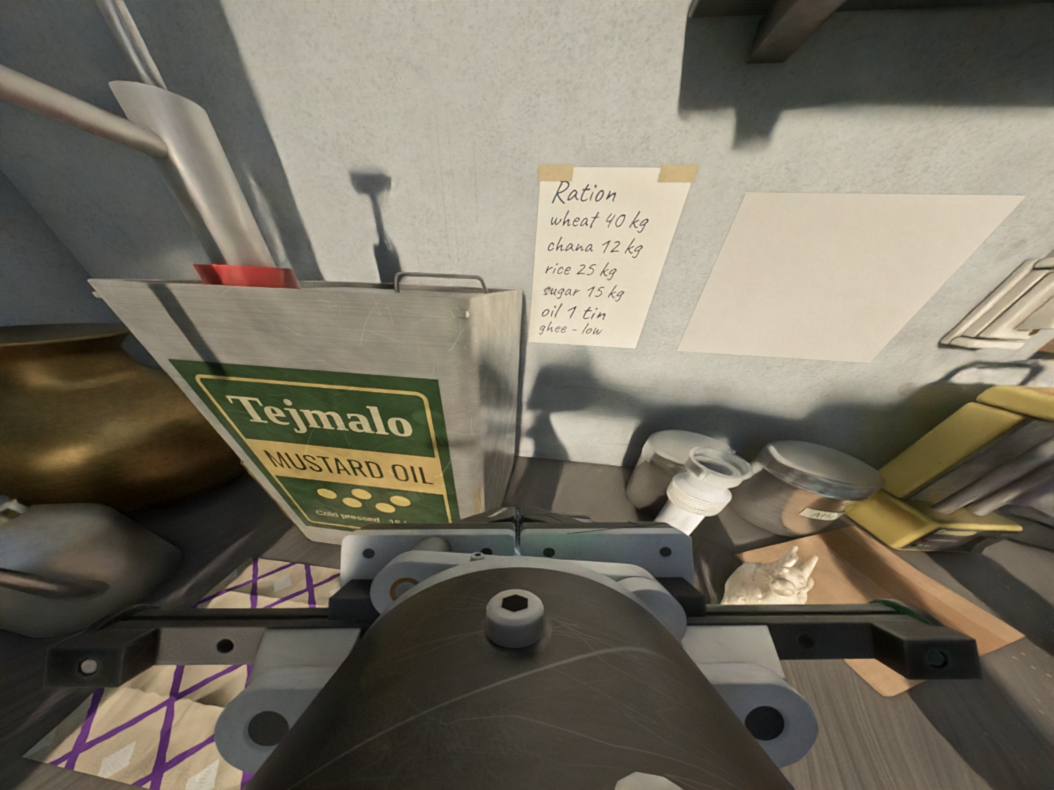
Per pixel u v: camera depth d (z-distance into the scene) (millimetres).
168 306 159
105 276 410
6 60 276
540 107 251
